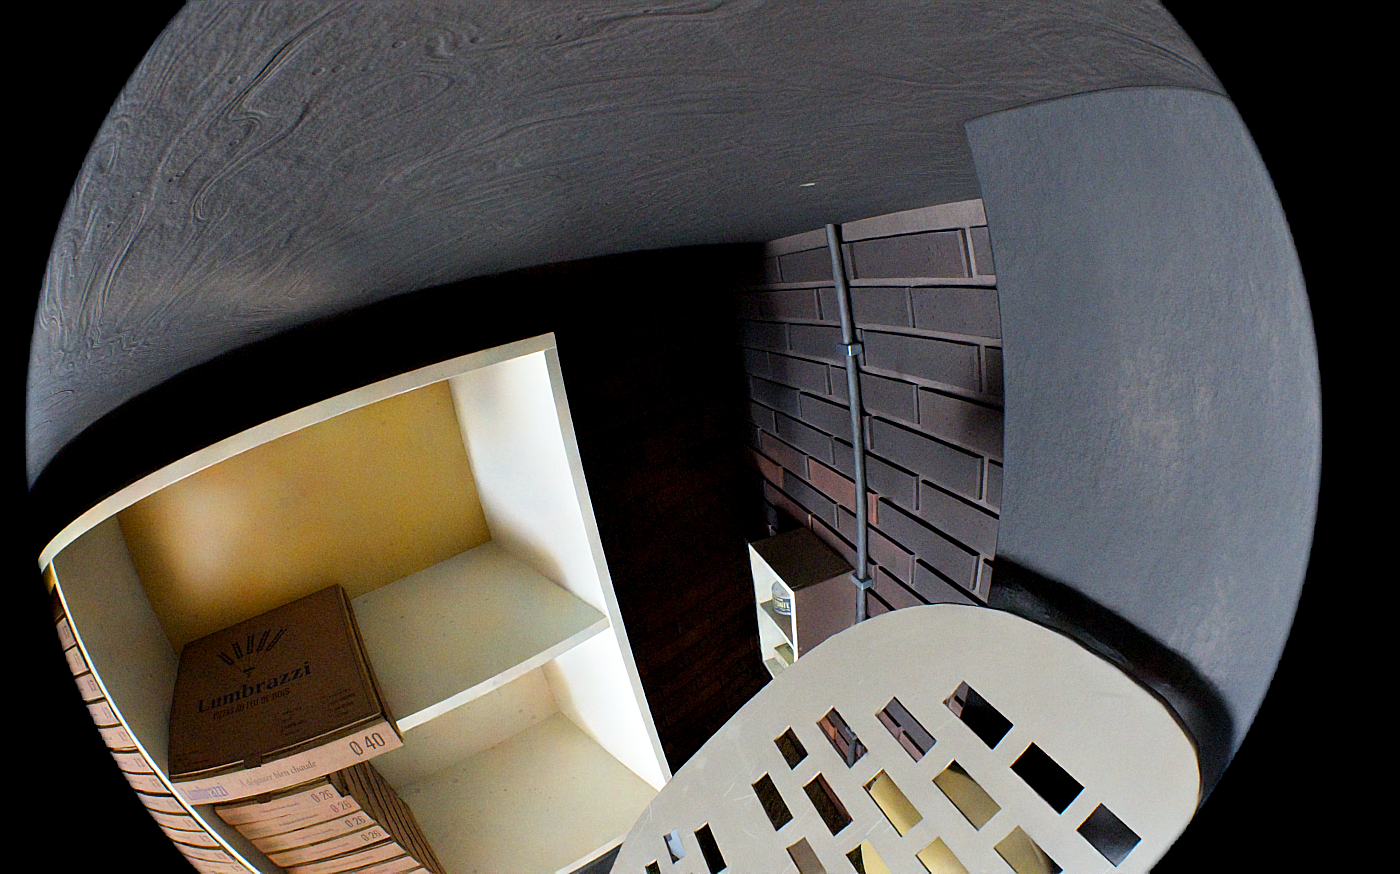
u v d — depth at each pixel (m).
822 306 0.772
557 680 0.964
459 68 0.079
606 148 0.173
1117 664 0.103
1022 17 0.056
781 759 0.211
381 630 0.652
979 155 0.149
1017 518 0.181
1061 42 0.060
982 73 0.098
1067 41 0.058
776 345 0.960
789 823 0.178
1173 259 0.078
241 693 0.395
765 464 1.165
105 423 0.259
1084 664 0.116
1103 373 0.123
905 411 0.615
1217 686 0.052
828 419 0.823
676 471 1.276
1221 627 0.061
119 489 0.236
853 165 0.254
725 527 1.406
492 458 0.791
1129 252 0.097
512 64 0.086
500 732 0.958
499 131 0.127
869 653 0.213
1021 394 0.168
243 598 0.595
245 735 0.320
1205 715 0.053
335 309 0.401
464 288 0.630
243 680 0.424
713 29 0.085
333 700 0.422
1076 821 0.073
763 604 1.012
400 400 0.806
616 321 1.124
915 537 0.636
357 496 0.760
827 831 0.159
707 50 0.097
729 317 1.195
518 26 0.069
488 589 0.757
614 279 1.118
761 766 0.218
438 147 0.123
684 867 0.198
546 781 0.837
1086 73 0.071
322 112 0.071
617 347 1.131
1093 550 0.136
